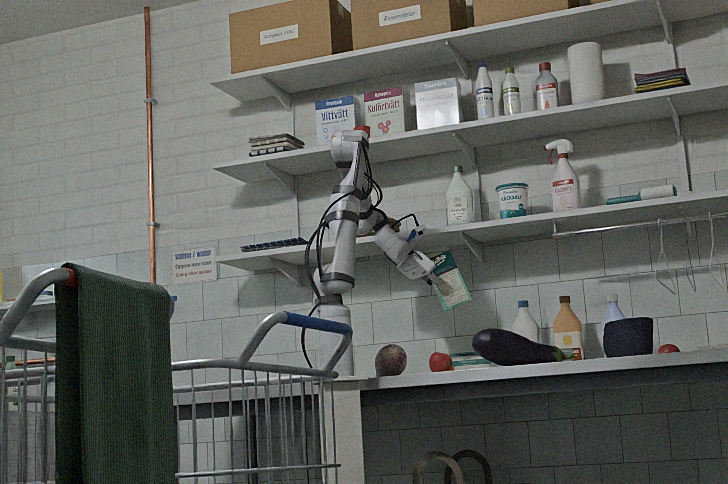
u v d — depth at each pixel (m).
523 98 3.994
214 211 4.382
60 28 4.759
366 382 3.352
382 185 4.141
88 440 1.260
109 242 4.536
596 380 3.151
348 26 4.200
